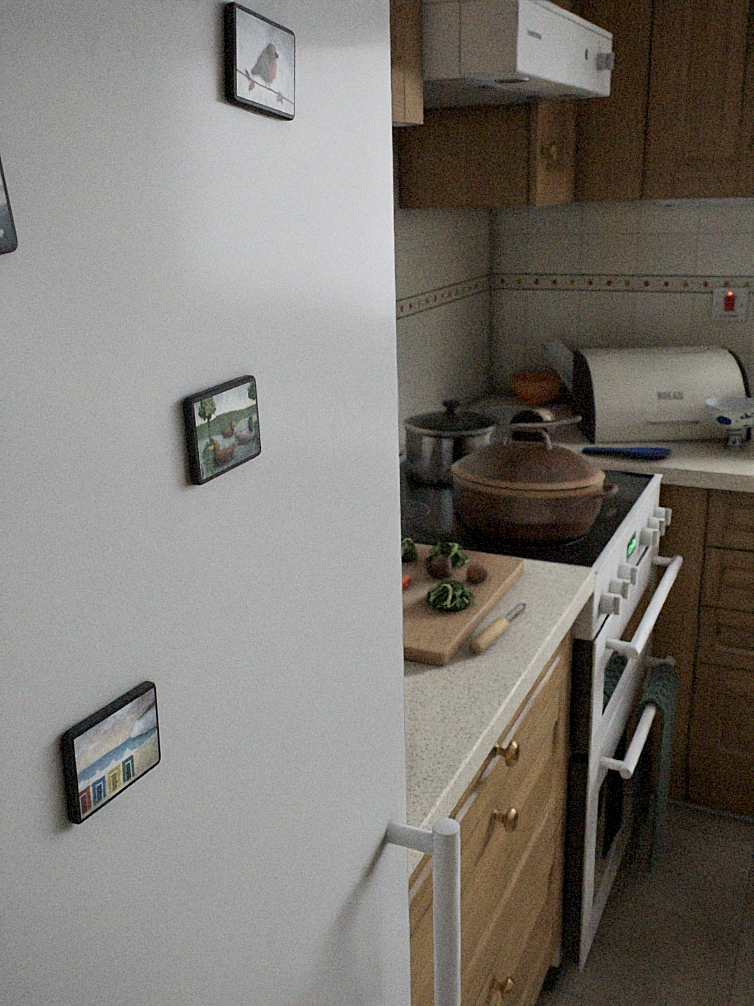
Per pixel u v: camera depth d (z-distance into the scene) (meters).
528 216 2.703
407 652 1.300
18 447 0.389
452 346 2.579
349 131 0.607
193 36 0.459
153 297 0.454
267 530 0.571
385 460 0.711
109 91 0.413
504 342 2.840
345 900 0.735
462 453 2.036
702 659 2.263
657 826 2.061
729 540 2.154
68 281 0.404
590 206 2.624
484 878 1.328
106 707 0.452
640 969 1.966
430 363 2.455
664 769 2.048
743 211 2.469
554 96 1.909
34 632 0.408
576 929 1.850
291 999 0.670
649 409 2.321
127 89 0.423
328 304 0.607
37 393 0.395
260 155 0.521
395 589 0.755
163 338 0.464
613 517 1.843
